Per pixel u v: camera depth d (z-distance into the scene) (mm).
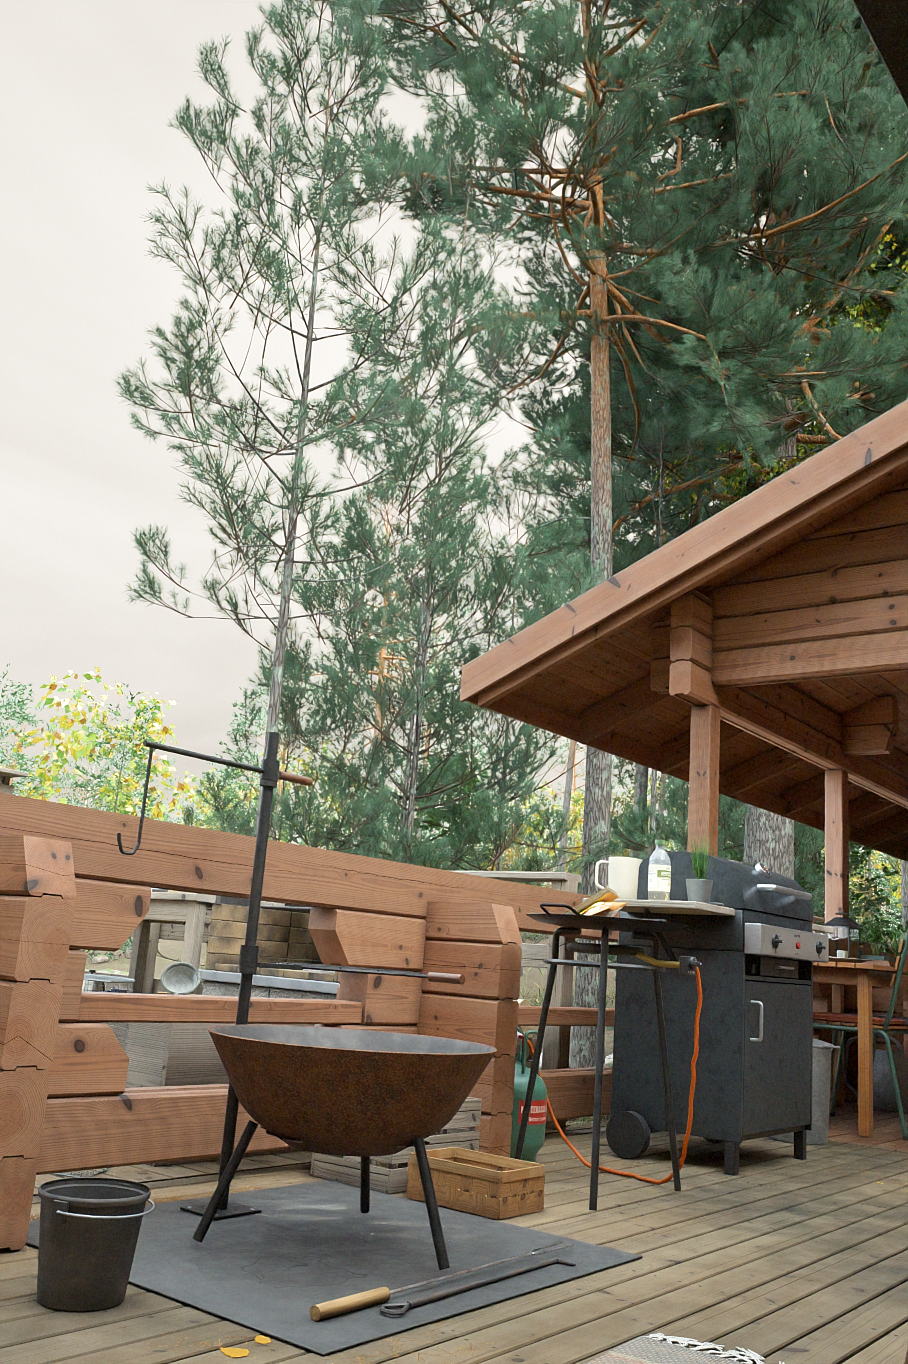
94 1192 2029
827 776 6869
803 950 4044
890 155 10032
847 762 6901
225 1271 2127
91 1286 1857
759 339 10399
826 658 5164
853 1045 6418
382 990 3478
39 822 2618
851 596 5159
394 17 10757
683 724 7050
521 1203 2828
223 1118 2958
